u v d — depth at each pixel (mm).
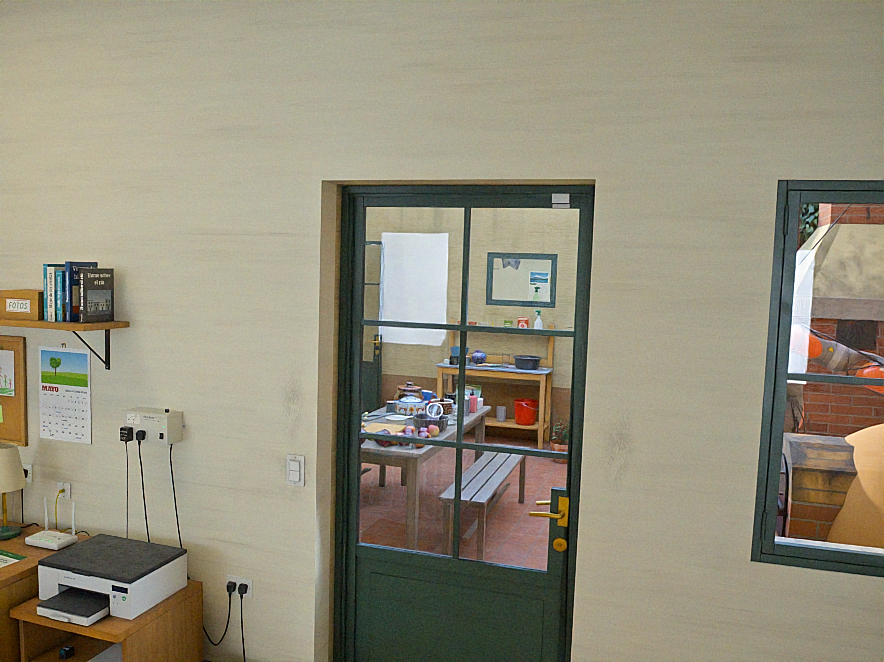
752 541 2376
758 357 2325
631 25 2364
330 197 2805
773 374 2320
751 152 2287
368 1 2622
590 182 2530
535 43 2459
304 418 2822
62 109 3058
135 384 3047
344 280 2916
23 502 3283
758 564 2370
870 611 2279
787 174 2261
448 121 2568
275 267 2811
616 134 2404
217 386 2928
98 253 3055
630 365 2446
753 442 2348
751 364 2333
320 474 2859
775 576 2357
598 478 2505
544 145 2476
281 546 2896
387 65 2619
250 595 2947
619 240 2427
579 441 2700
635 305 2427
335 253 2873
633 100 2380
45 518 3032
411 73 2595
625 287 2432
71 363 3136
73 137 3051
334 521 3002
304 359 2803
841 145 2209
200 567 3019
